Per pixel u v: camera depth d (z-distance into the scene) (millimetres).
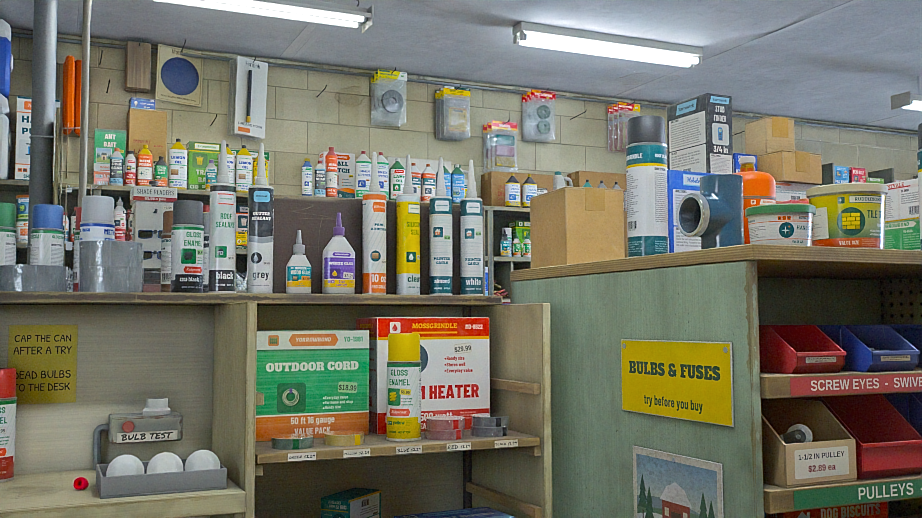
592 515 1785
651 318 1627
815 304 1997
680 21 5027
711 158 2162
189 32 5193
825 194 1584
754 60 5786
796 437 1487
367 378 1853
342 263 1891
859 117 7424
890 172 7512
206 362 1903
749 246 1406
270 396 1768
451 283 1998
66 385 1793
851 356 1526
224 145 1830
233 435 1668
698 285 1513
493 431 1809
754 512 1382
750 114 7224
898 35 5303
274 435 1767
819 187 1591
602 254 1981
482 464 2057
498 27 5114
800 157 2242
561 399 1902
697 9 4836
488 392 1956
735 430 1424
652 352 1616
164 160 5217
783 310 1960
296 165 5729
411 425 1753
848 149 7646
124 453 1828
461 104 6070
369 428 1901
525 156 6398
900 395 1651
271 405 1768
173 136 5439
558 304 1923
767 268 1641
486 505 2033
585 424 1816
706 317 1492
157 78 5362
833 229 1574
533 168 6417
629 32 5212
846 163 7626
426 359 1906
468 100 6108
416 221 1968
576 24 5068
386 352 1873
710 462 1471
